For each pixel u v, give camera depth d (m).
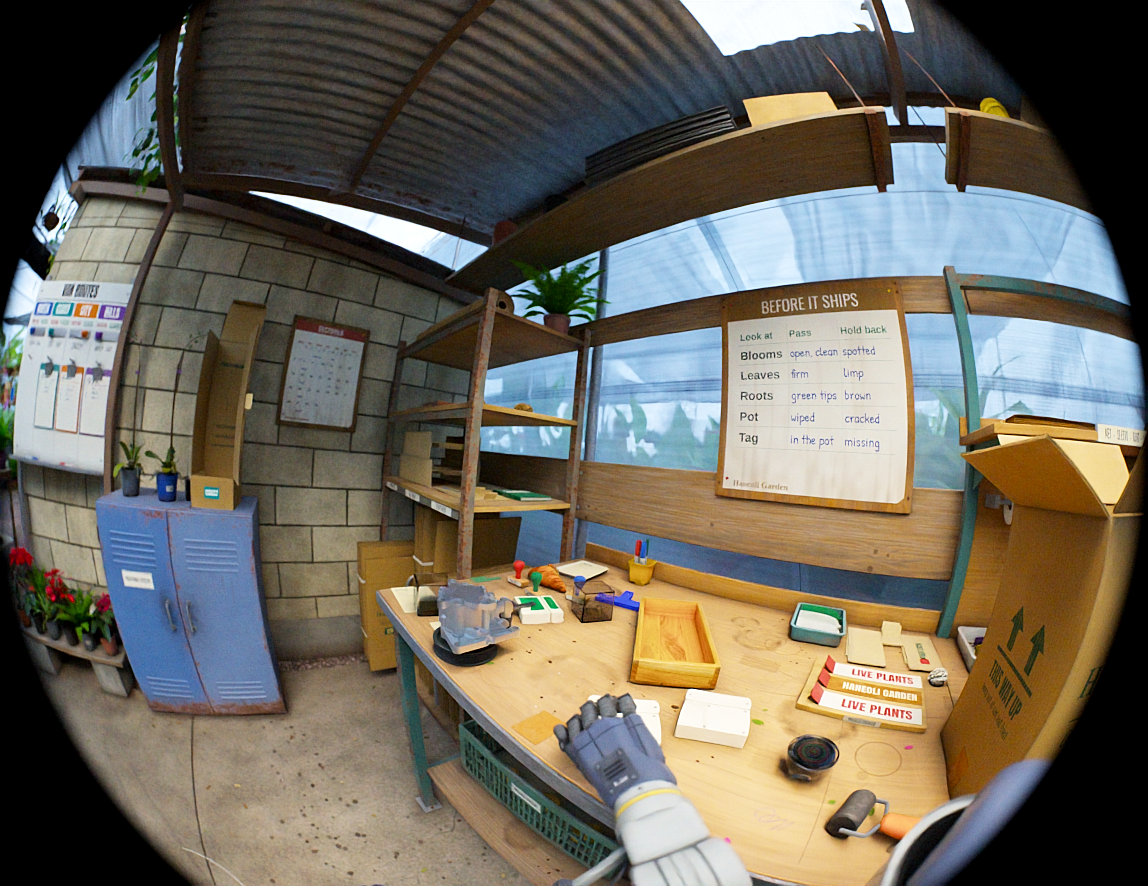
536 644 0.634
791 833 0.155
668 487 1.157
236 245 1.038
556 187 1.530
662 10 0.447
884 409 0.683
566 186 1.507
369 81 0.659
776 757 0.289
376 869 0.373
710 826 0.200
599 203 1.027
